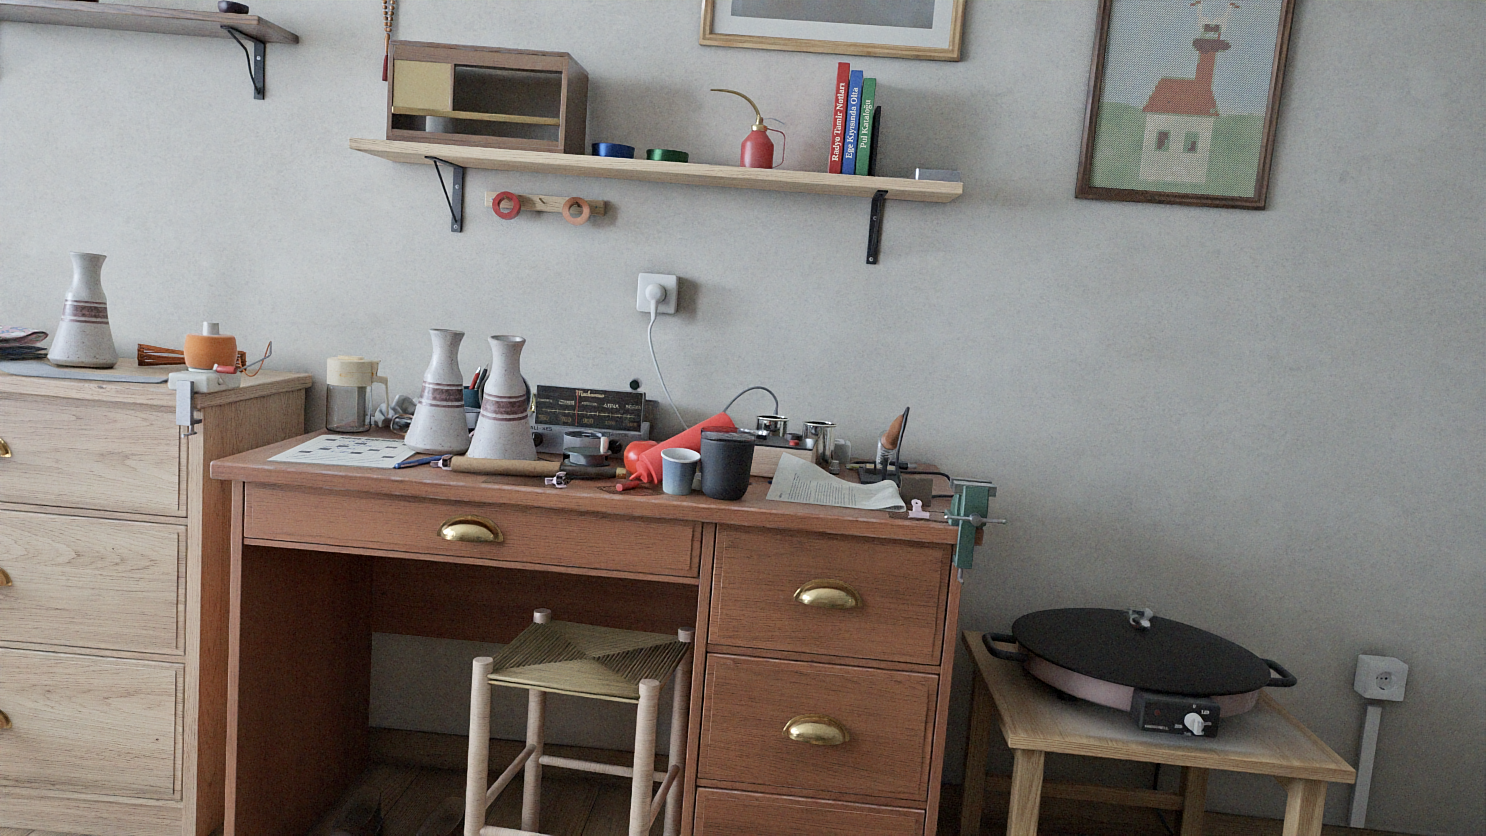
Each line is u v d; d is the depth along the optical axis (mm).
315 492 1686
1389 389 2125
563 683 1723
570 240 2182
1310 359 2127
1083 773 2257
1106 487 2180
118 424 1872
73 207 2235
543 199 2160
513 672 1755
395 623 2262
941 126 2113
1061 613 1997
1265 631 2198
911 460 2198
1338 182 2083
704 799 1712
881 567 1646
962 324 2158
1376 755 2216
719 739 1696
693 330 2190
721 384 2201
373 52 2160
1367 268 2099
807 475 1862
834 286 2163
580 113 2082
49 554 1909
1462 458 2133
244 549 1713
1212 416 2151
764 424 2023
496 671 1753
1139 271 2125
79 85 2203
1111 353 2148
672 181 2124
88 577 1910
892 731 1677
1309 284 2109
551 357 2214
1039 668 1851
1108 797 2169
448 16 2142
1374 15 2043
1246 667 1811
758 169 1946
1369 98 2061
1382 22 2043
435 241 2199
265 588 1793
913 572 1644
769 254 2162
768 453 1869
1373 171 2077
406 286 2214
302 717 1978
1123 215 2113
